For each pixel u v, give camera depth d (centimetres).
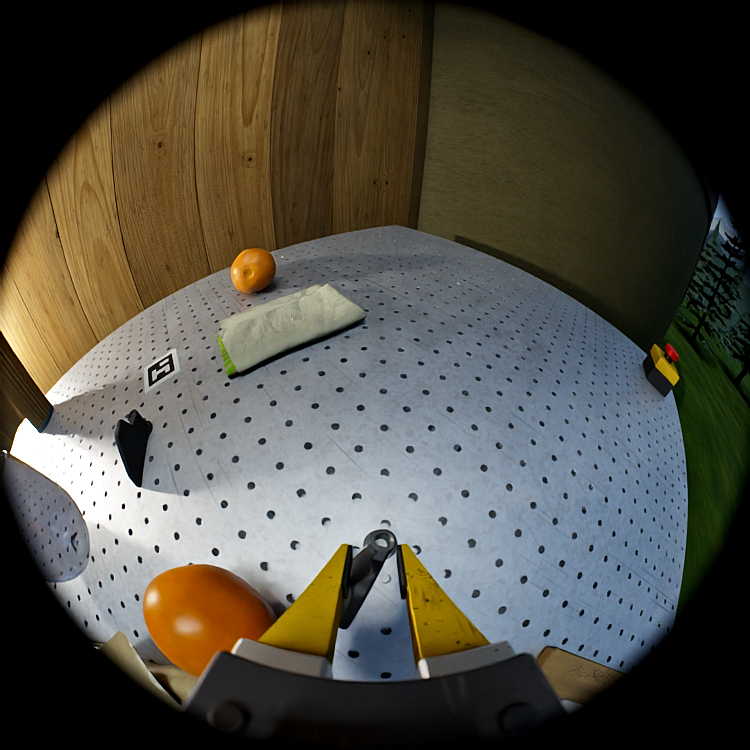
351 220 70.7
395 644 7.6
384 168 64.2
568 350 27.3
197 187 32.4
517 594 9.2
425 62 31.6
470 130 55.5
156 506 11.3
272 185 45.8
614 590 6.5
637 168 29.8
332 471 16.6
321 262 41.0
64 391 15.6
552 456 16.8
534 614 7.8
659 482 12.1
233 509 12.8
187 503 12.3
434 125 58.1
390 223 83.0
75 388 16.7
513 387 21.8
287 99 28.5
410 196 80.1
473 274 41.6
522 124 44.9
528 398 20.9
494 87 34.8
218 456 15.4
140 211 24.9
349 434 17.8
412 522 13.4
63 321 18.6
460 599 9.6
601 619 5.0
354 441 17.4
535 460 16.3
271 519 12.8
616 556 8.7
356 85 33.7
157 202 27.1
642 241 57.3
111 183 14.0
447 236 93.2
